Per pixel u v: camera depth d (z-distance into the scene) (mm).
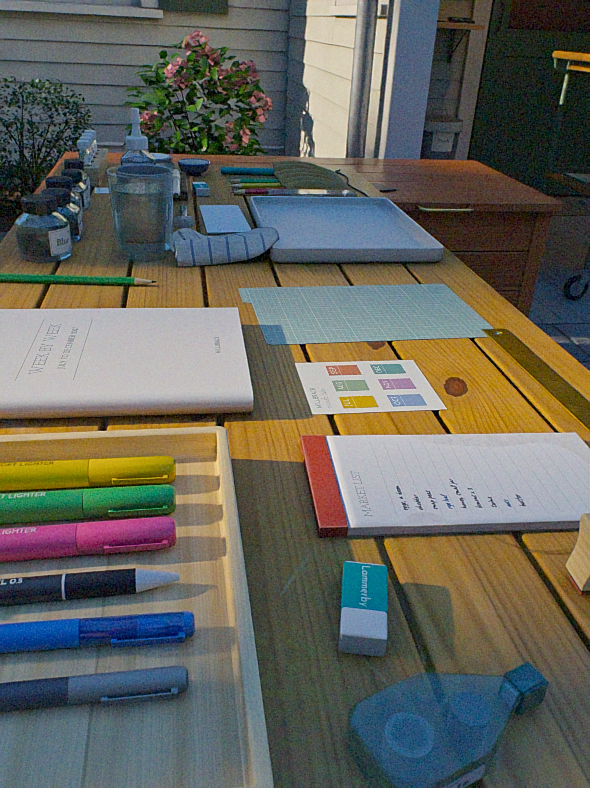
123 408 425
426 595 310
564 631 295
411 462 393
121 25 3659
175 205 920
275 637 285
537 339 575
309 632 288
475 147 4226
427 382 495
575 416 460
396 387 486
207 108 3707
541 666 278
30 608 285
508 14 3907
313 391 475
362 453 399
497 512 356
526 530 353
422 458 397
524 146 4279
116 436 375
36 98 3389
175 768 227
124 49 3714
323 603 303
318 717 253
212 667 263
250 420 438
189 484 365
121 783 222
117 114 3860
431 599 308
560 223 3833
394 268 725
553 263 3158
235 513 320
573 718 258
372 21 1988
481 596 311
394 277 699
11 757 228
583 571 311
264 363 511
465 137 4188
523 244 1669
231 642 274
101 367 459
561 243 3467
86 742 234
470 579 320
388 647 283
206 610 288
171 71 3101
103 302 603
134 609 287
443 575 322
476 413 459
